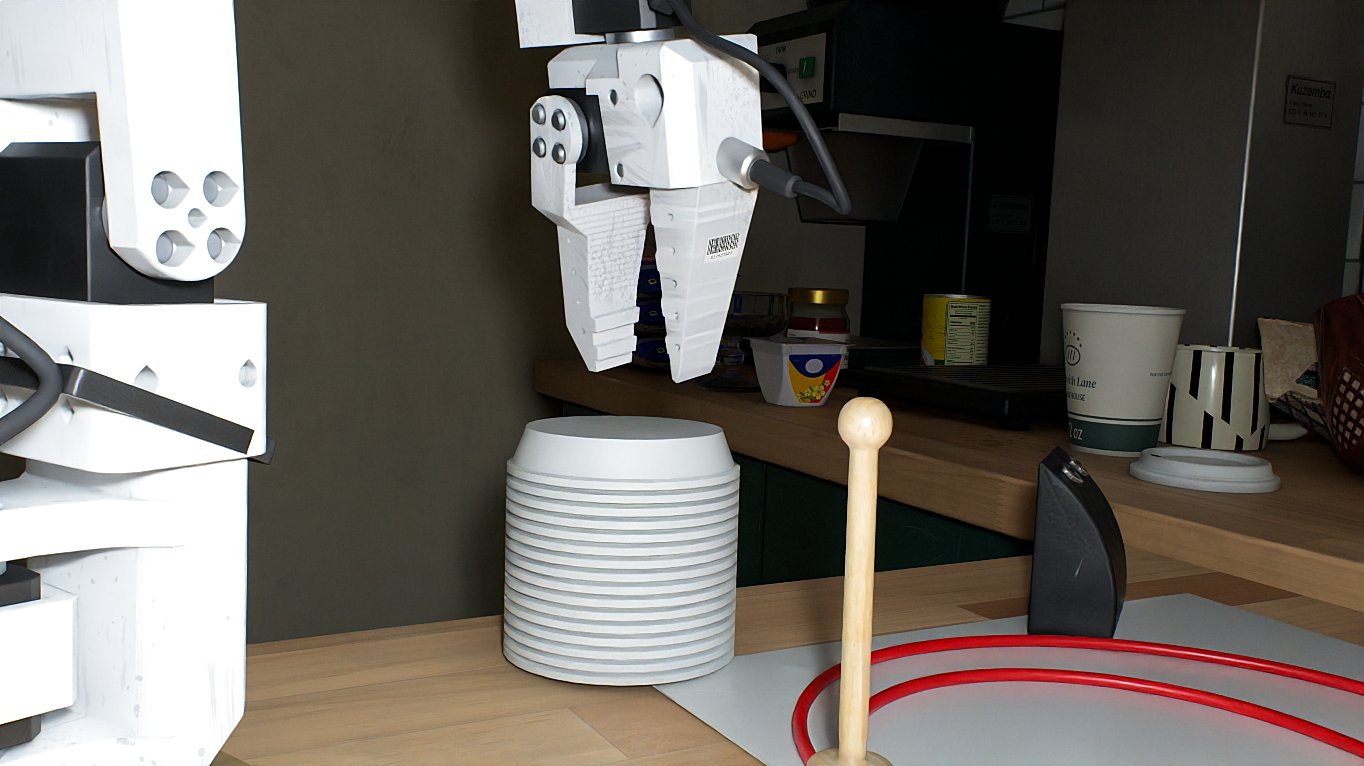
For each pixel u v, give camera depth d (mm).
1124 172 1281
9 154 229
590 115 370
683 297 365
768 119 1508
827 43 1396
